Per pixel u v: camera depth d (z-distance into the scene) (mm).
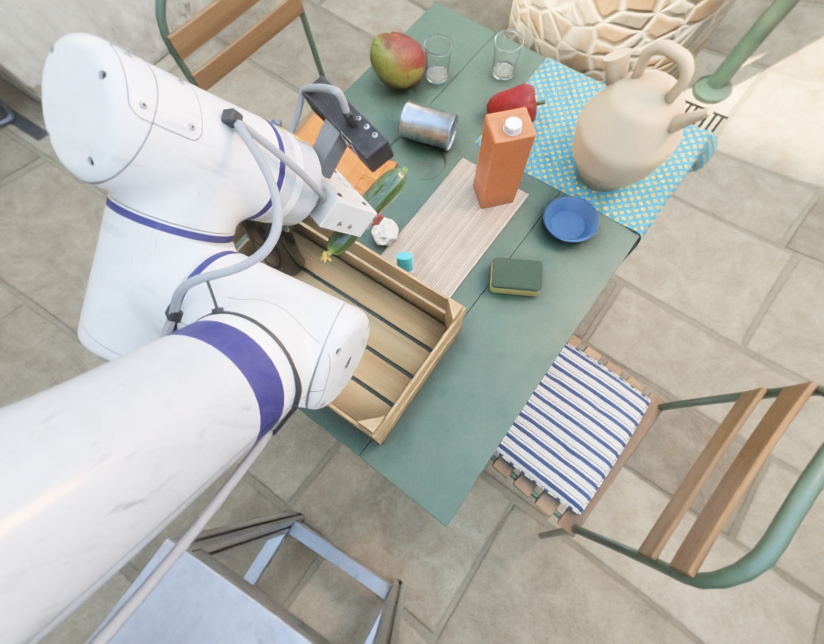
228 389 276
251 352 303
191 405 254
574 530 984
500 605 1345
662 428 1520
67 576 197
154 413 237
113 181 337
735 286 1700
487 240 921
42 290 1718
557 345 843
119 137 316
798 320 1651
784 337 1629
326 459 1496
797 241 1761
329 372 359
